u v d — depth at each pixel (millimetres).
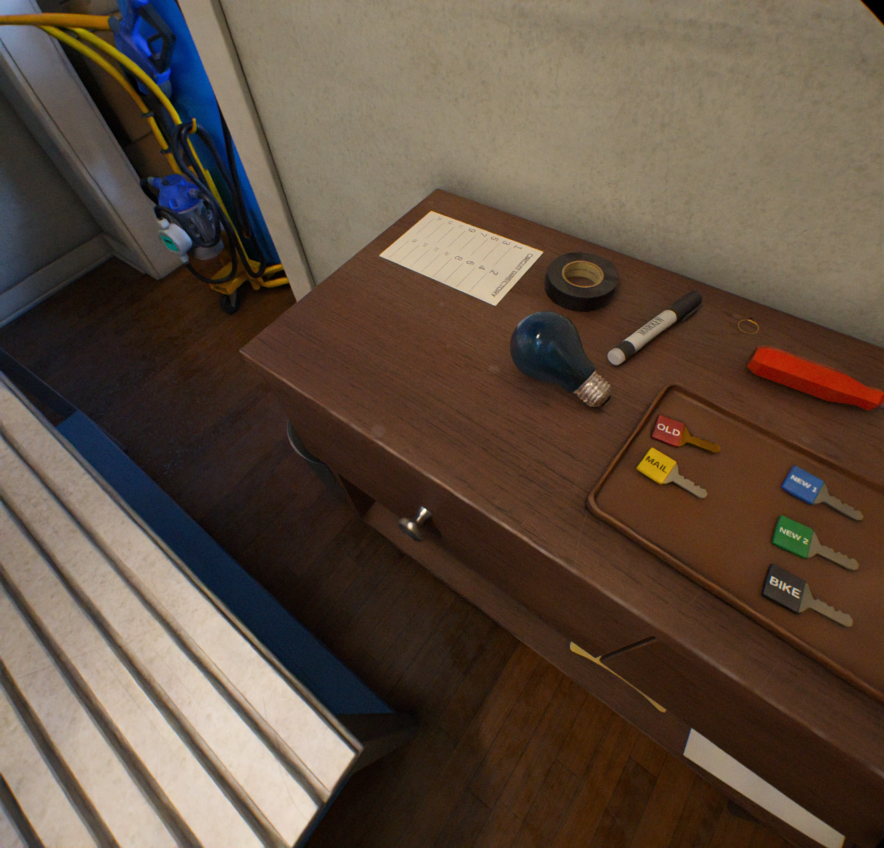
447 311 474
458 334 455
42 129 1453
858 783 294
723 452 361
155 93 1113
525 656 1003
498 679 983
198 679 351
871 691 263
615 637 392
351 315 482
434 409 409
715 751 654
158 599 387
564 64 417
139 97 1182
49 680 358
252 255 1644
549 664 991
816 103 332
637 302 461
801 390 383
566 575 336
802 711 269
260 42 625
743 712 332
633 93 400
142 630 374
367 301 492
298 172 782
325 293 504
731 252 443
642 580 317
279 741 335
